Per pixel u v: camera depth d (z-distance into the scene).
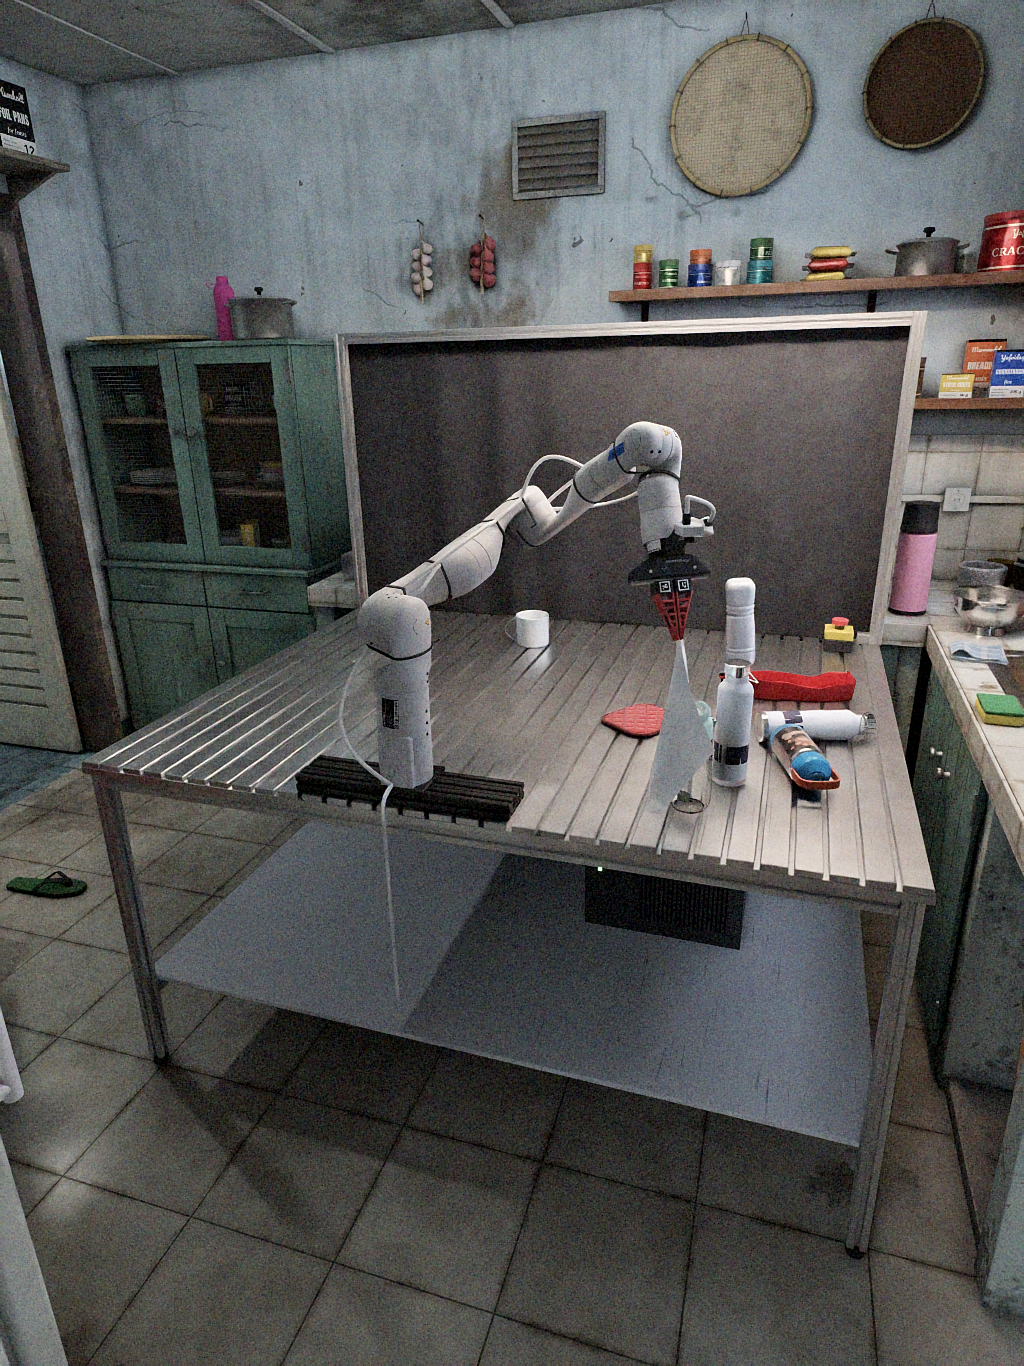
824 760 1.488
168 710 3.509
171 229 3.178
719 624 2.416
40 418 3.099
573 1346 1.388
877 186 2.479
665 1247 1.537
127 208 3.203
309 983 1.873
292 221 3.031
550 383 2.338
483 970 1.900
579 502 1.574
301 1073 1.932
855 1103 1.543
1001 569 2.494
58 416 3.110
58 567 3.309
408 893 2.182
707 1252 1.527
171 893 2.606
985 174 2.395
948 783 1.932
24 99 2.686
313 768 1.574
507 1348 1.387
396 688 1.418
